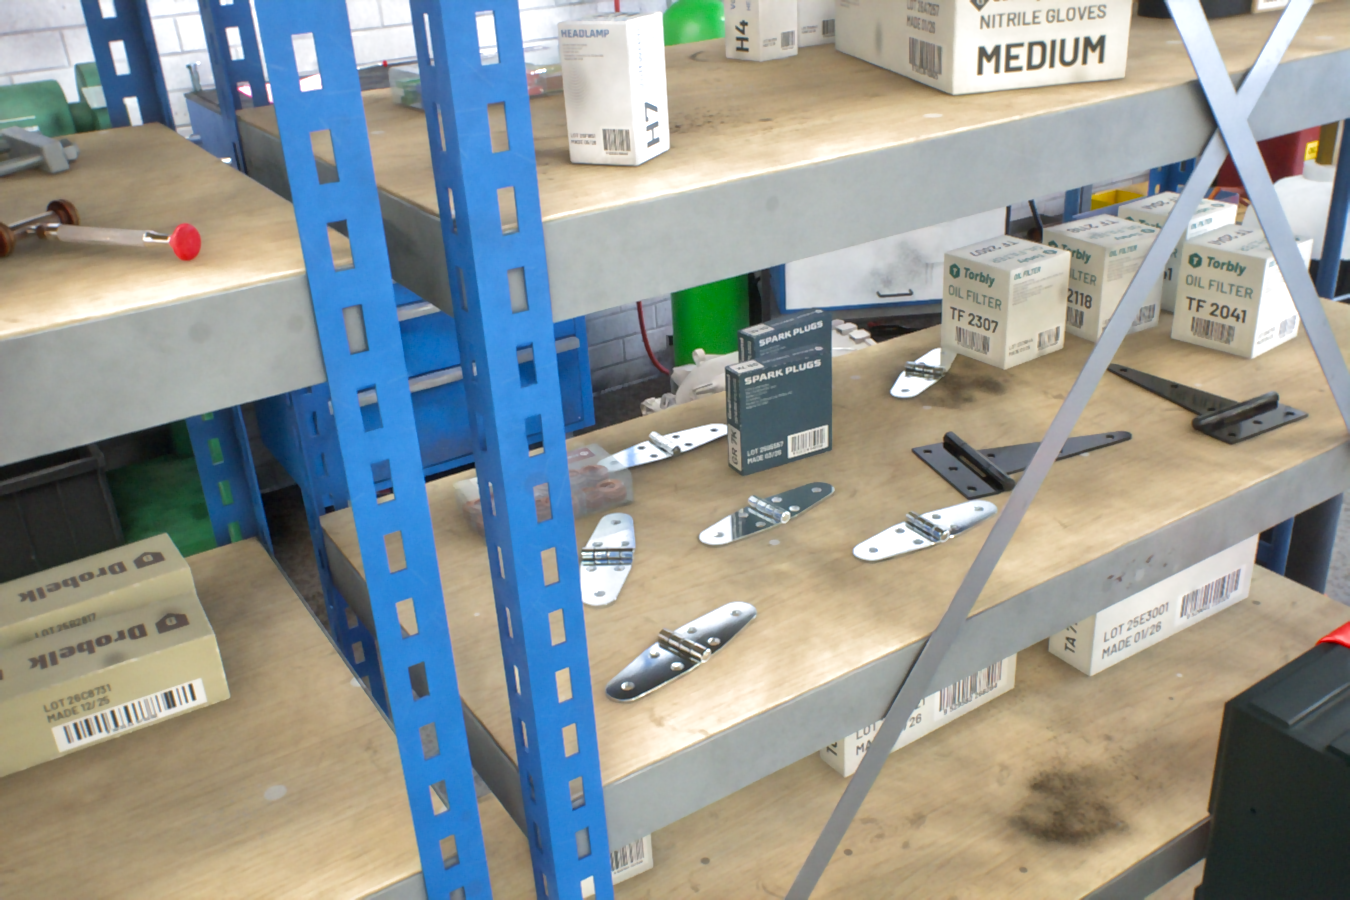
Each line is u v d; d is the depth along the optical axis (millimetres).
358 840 699
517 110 554
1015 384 1224
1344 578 2460
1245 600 1496
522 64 548
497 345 589
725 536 980
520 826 771
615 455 1125
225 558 1000
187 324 510
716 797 785
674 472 1093
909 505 1014
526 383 2819
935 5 801
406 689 627
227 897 665
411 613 910
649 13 662
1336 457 1070
